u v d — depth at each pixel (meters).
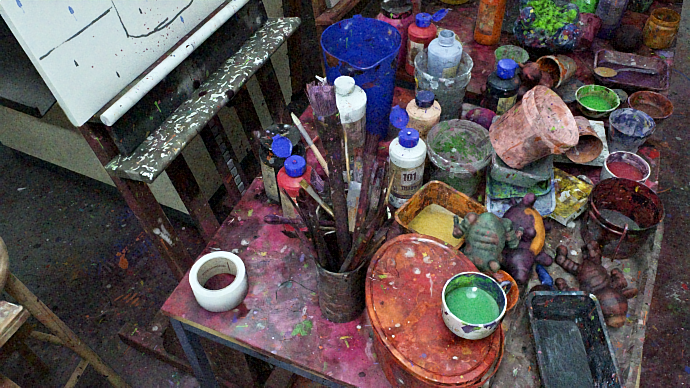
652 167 1.270
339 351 0.992
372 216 0.835
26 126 2.151
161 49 1.109
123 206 2.218
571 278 1.080
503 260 1.018
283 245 1.146
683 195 2.203
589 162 1.247
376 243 0.880
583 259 1.060
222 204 2.055
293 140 1.126
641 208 1.123
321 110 0.831
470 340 0.843
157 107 1.126
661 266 1.988
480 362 0.819
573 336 0.993
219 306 1.034
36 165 2.369
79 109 0.972
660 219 1.042
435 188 1.131
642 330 0.988
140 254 2.064
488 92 1.269
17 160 2.399
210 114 1.142
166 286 1.971
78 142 2.065
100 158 1.096
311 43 2.933
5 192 2.279
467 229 1.011
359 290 0.973
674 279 1.952
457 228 1.027
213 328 1.026
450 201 1.126
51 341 1.478
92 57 0.980
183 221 2.156
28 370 1.776
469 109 1.414
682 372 1.733
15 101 1.528
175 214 2.145
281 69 2.330
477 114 1.299
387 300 0.890
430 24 1.421
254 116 1.462
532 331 0.931
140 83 1.037
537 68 1.345
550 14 1.420
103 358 1.798
